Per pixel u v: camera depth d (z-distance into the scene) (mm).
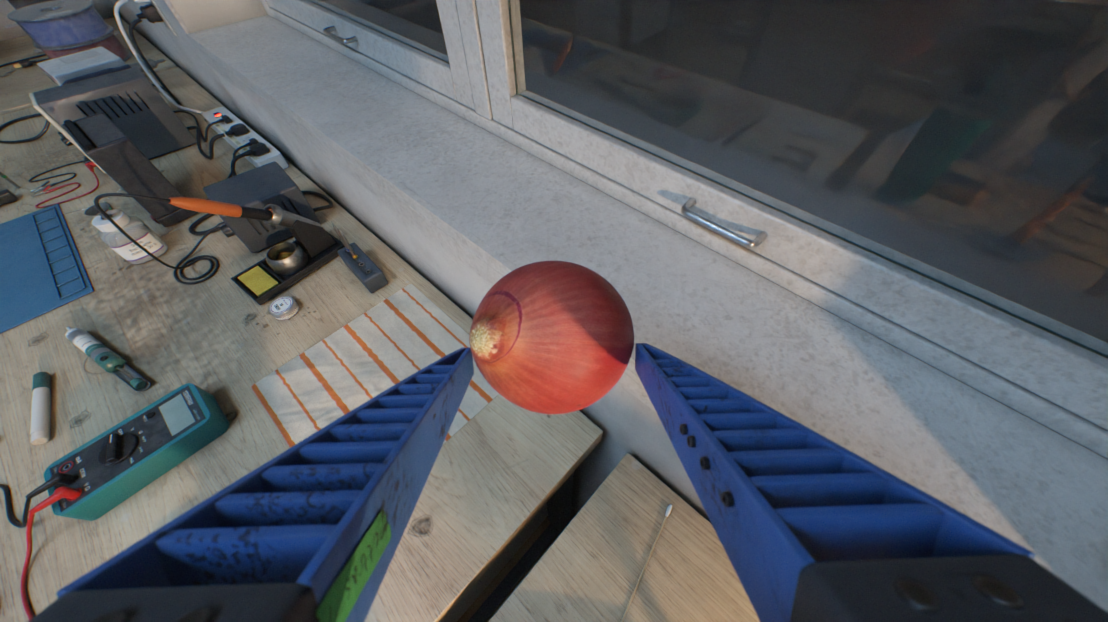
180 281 665
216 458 489
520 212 465
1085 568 248
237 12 868
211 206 540
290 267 656
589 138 453
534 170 518
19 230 747
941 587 54
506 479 472
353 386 547
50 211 782
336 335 600
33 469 481
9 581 412
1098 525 263
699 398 121
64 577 414
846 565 57
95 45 1177
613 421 489
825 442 90
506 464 483
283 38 813
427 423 109
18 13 1115
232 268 688
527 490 465
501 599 934
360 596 70
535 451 493
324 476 83
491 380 154
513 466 481
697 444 99
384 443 93
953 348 318
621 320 156
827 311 374
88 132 662
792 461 85
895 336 343
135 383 533
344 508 75
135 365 570
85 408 530
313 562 59
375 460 93
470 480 472
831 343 352
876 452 293
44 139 956
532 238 437
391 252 712
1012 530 261
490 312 144
